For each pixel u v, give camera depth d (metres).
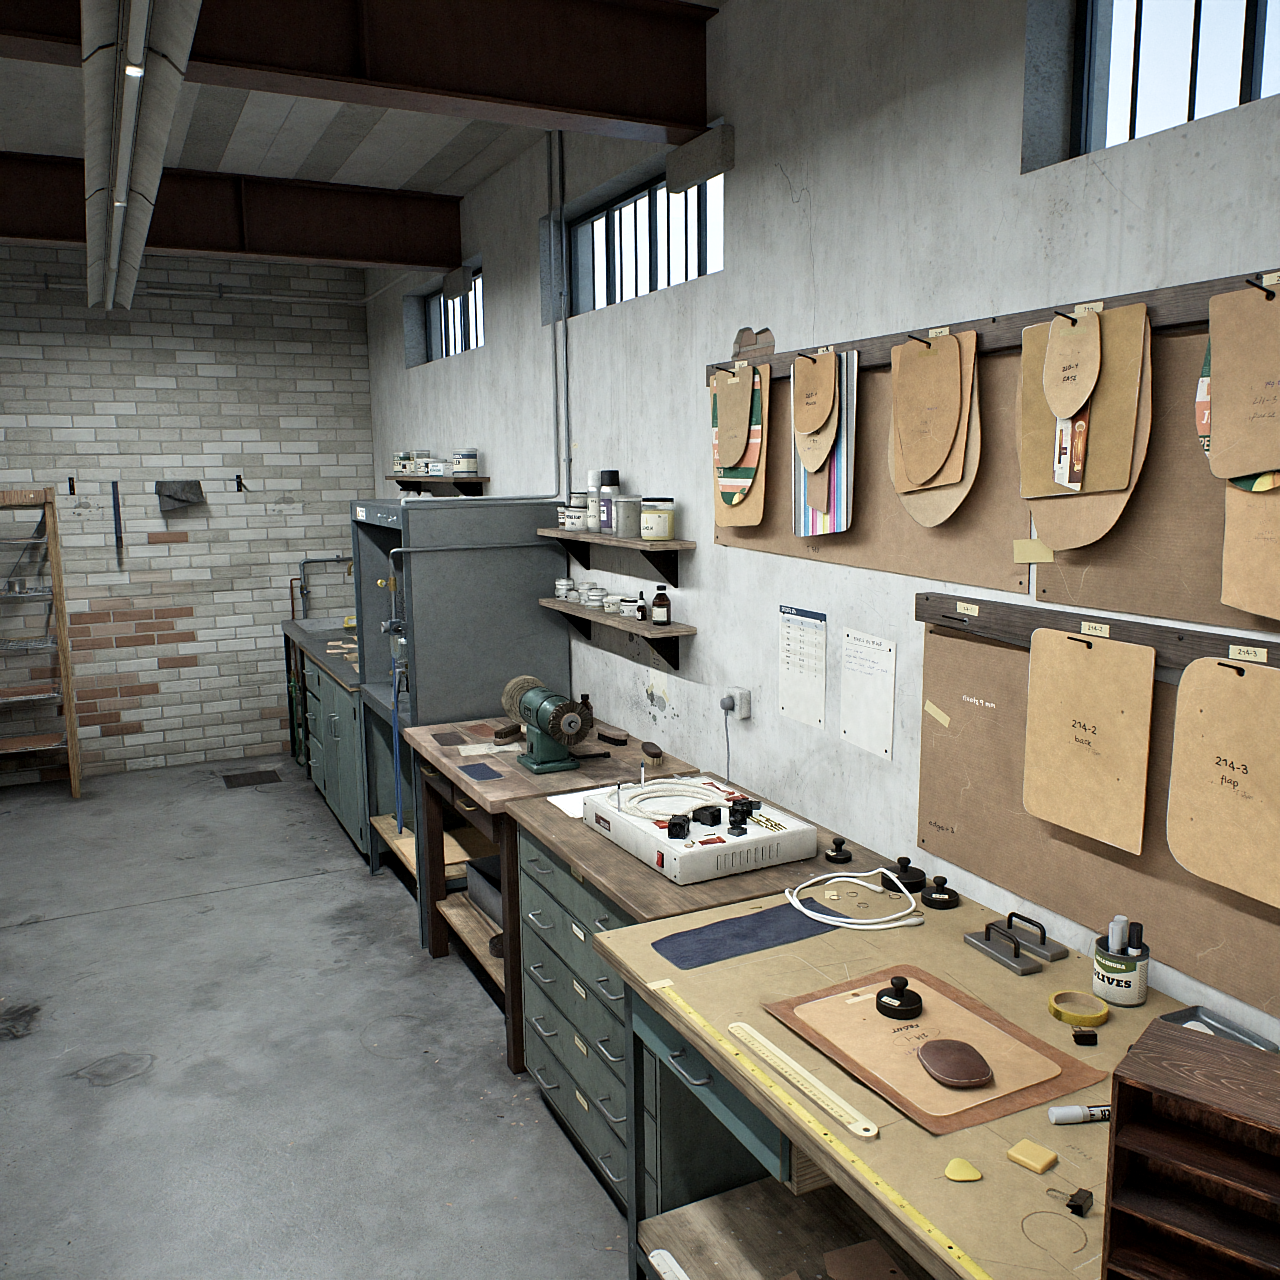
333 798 5.521
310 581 6.959
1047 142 2.097
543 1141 2.965
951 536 2.316
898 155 2.378
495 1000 3.748
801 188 2.701
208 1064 3.369
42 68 3.363
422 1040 3.493
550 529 4.001
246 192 4.673
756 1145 1.729
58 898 4.686
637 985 2.000
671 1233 2.232
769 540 2.945
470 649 4.083
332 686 5.295
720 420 2.995
